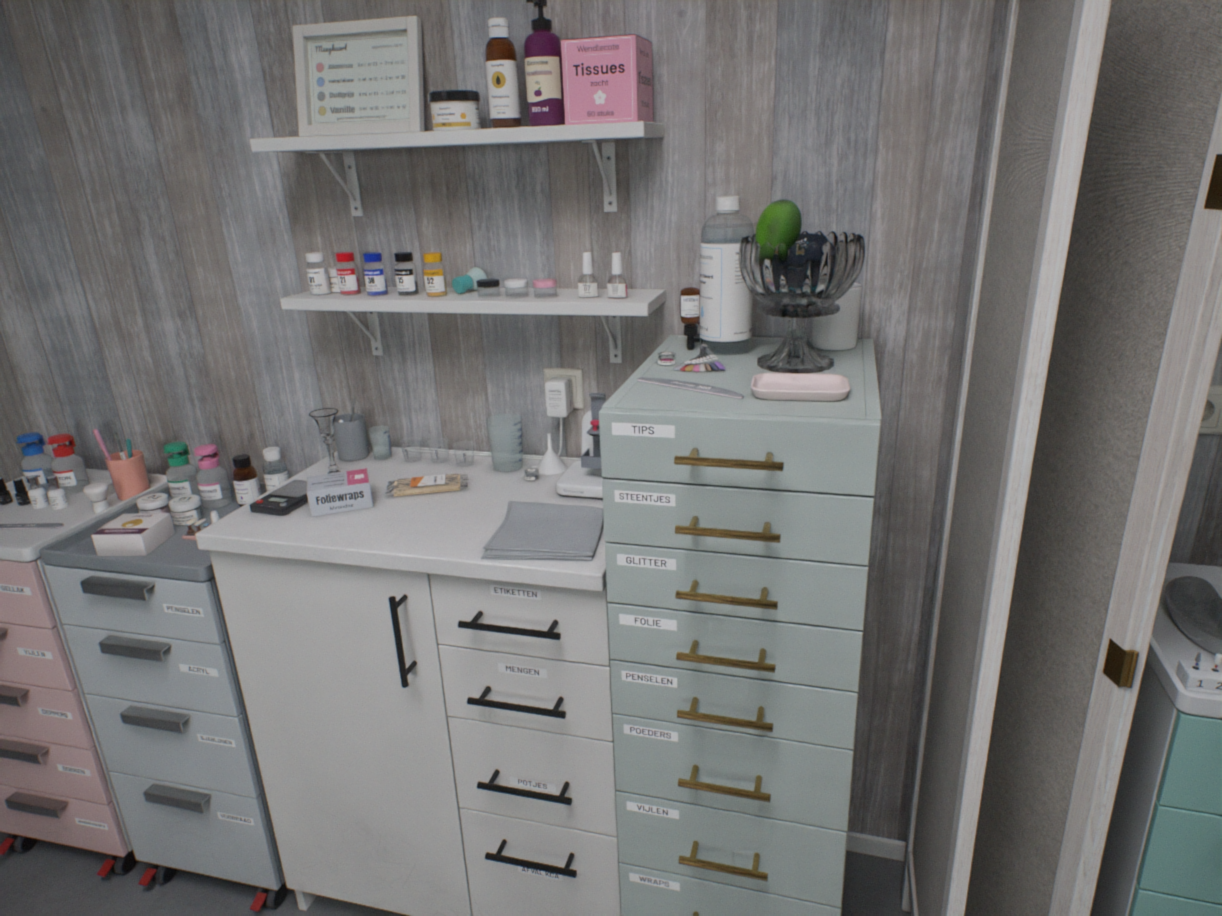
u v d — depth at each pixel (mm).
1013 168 1039
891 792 1743
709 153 1386
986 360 1129
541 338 1589
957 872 1107
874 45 1267
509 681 1329
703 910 1338
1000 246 1086
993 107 1254
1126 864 1173
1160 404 888
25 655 1641
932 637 1441
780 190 1376
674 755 1241
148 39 1589
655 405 1083
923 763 1517
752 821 1245
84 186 1747
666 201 1433
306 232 1645
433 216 1560
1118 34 933
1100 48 747
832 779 1178
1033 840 1209
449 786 1453
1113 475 980
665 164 1411
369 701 1431
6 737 1755
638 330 1530
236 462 1696
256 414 1841
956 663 1217
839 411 1029
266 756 1555
